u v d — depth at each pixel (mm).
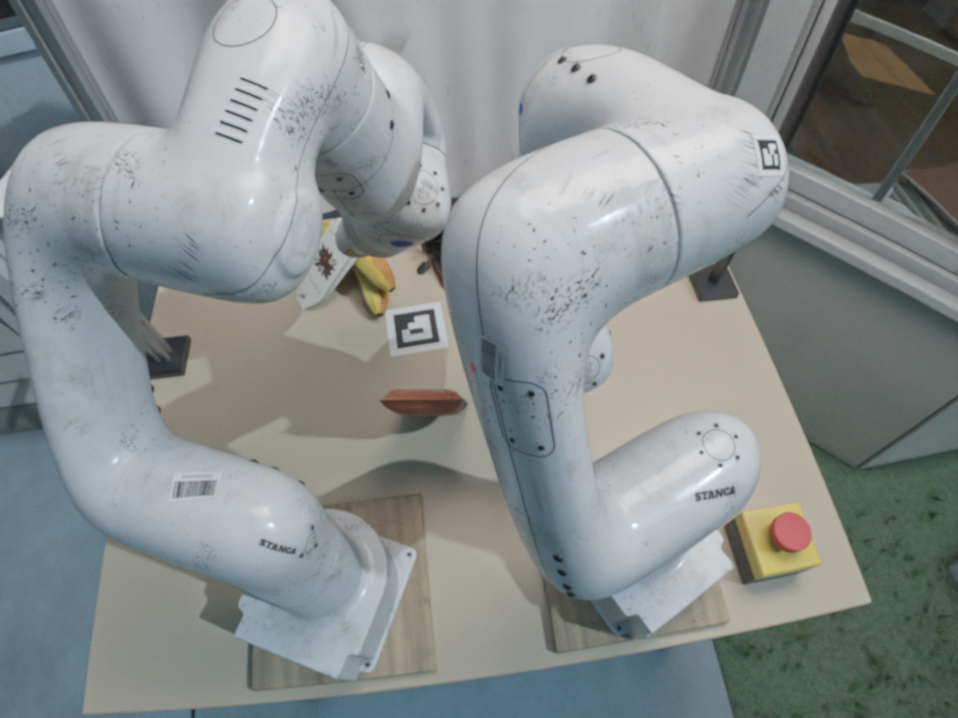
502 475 289
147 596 564
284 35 233
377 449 657
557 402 232
